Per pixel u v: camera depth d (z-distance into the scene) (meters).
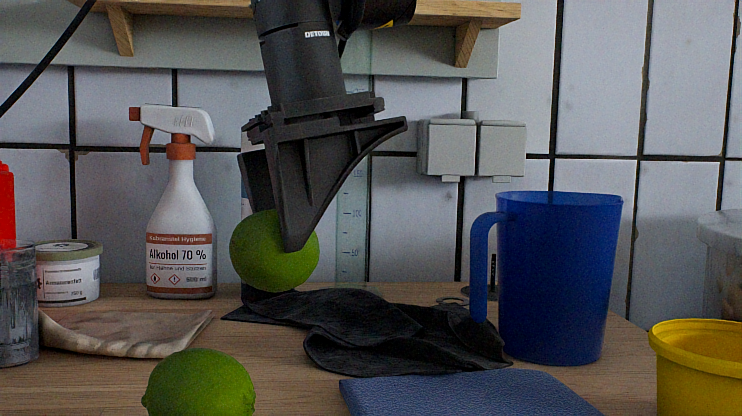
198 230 0.825
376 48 0.892
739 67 0.985
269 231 0.495
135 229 0.915
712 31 0.974
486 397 0.534
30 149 0.888
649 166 0.989
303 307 0.761
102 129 0.894
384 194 0.948
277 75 0.515
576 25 0.950
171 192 0.824
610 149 0.978
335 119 0.483
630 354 0.676
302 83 0.509
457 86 0.941
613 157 0.983
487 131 0.897
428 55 0.901
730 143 0.998
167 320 0.736
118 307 0.795
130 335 0.683
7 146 0.885
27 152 0.887
